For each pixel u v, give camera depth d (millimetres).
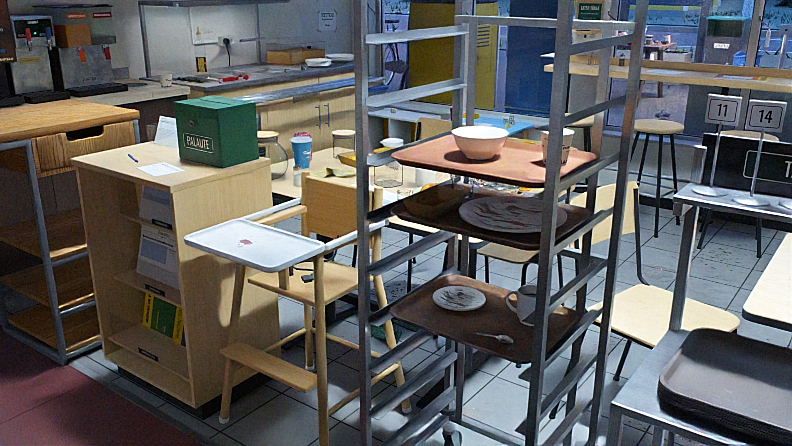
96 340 2965
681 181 4577
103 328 2717
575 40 4881
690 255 1640
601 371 1913
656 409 1394
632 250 4079
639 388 1465
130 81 4292
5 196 3390
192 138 2410
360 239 1736
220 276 2415
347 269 2418
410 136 5910
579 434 2441
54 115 2806
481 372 2821
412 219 1694
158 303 2776
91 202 2571
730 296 3496
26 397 2648
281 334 3116
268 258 2007
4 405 2598
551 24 1719
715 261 3924
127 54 4404
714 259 3952
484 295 1961
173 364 2549
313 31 5691
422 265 3862
